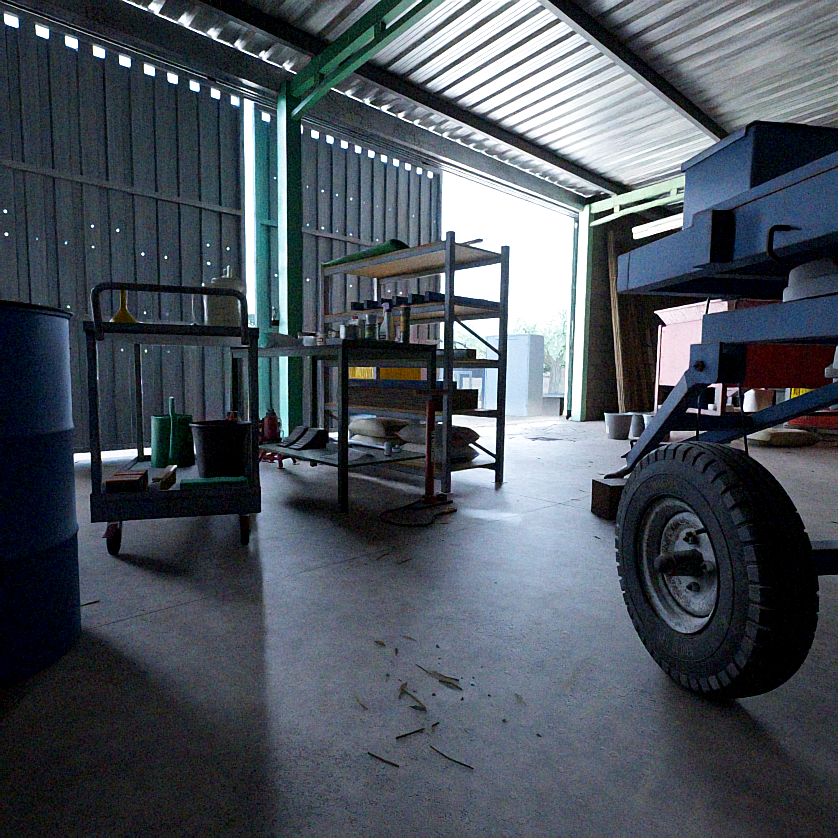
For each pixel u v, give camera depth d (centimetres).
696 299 940.5
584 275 764.3
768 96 524.5
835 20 414.8
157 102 400.2
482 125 550.0
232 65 421.2
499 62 455.6
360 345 257.4
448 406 297.5
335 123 496.2
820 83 500.4
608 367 822.6
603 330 805.6
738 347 154.3
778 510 96.8
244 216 446.3
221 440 228.8
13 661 114.3
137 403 267.7
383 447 308.2
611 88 499.6
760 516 96.1
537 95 507.4
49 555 120.9
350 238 527.6
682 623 116.1
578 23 392.7
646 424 562.2
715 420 205.4
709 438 223.4
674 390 180.1
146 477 212.5
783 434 530.3
